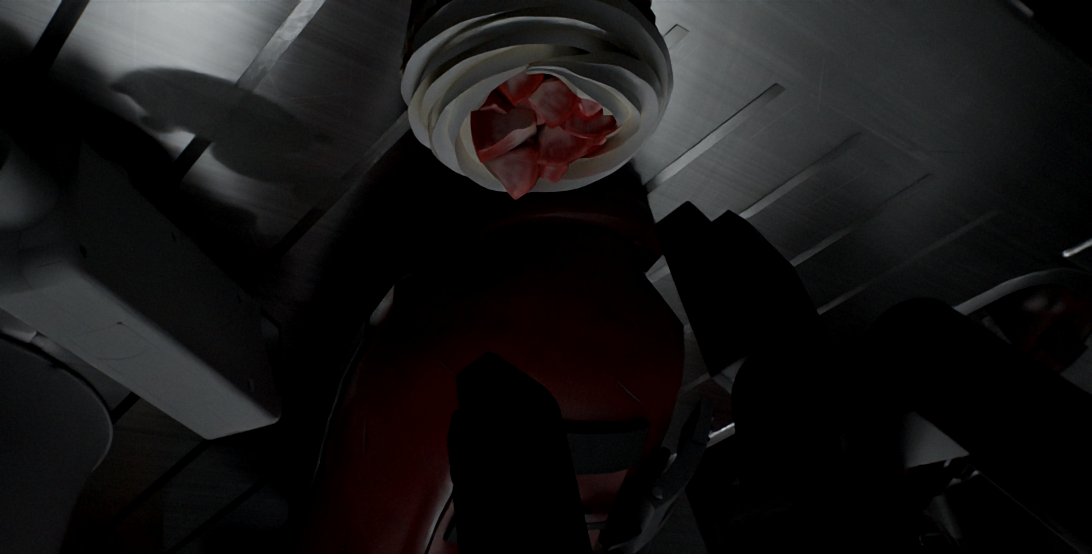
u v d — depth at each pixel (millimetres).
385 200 330
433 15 227
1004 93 335
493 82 229
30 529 371
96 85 270
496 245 326
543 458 176
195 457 471
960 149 358
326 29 265
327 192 321
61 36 255
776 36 294
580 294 309
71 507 409
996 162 368
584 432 311
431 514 327
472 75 227
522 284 306
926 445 130
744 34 291
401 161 315
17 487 365
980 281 445
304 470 505
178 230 314
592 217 324
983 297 461
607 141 253
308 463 499
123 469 470
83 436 406
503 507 156
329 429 379
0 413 362
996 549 1053
